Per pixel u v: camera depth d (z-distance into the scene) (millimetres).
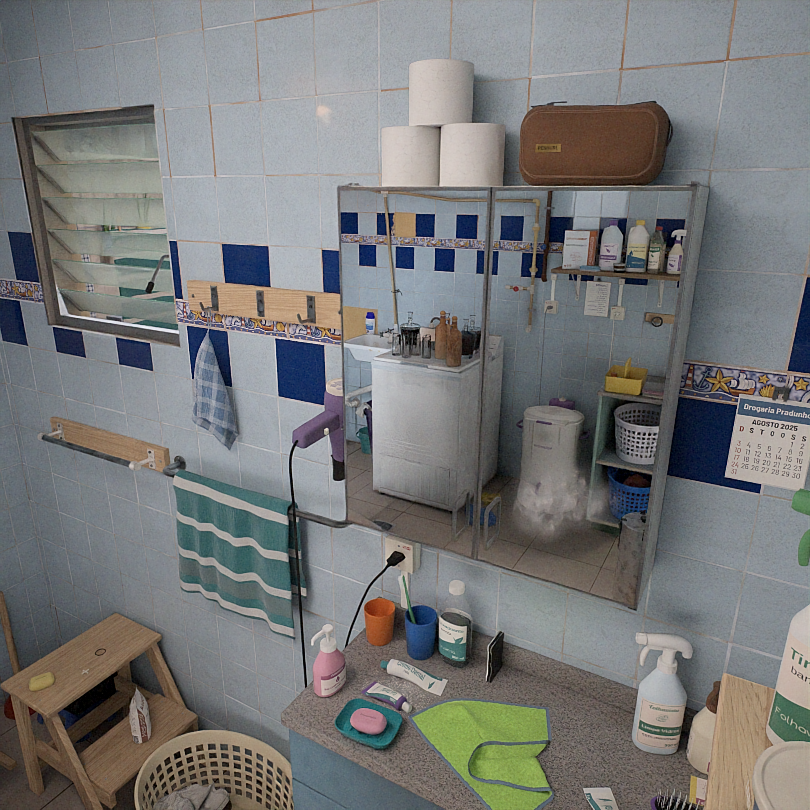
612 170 950
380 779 1214
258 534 1623
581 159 962
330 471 1551
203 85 1427
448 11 1114
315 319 1420
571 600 1311
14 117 1808
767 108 924
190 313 1649
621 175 950
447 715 1277
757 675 1158
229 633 1946
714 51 937
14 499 2302
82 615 2387
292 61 1297
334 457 1443
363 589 1605
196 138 1480
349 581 1622
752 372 1027
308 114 1312
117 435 1942
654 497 1021
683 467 1123
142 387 1833
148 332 1799
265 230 1451
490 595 1411
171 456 1852
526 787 1124
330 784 1298
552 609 1339
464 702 1314
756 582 1114
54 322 2007
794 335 985
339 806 1303
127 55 1517
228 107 1410
